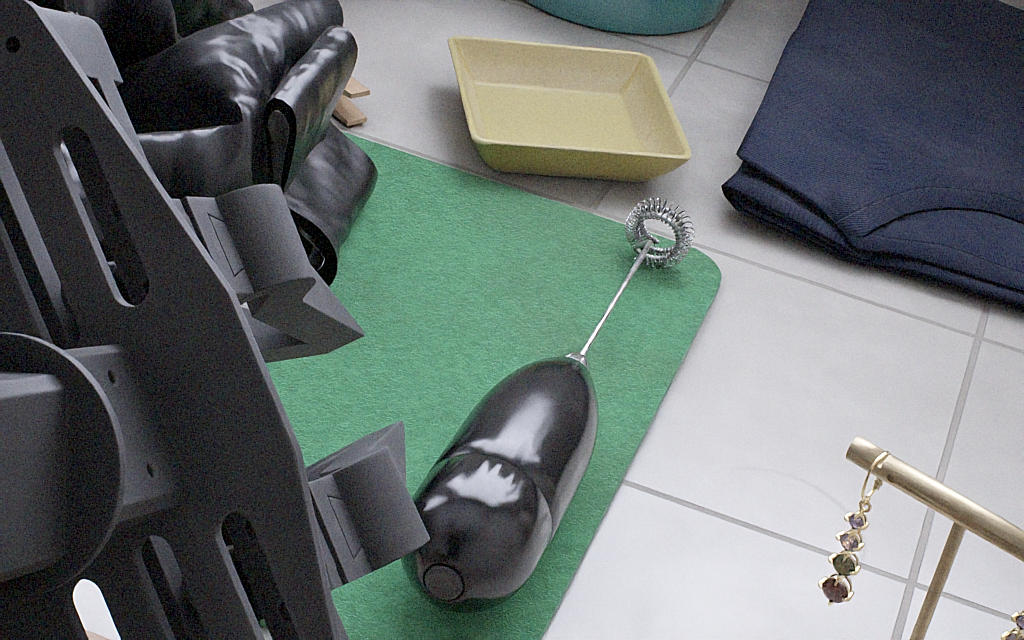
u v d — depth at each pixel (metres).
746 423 0.657
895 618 0.589
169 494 0.322
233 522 0.344
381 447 0.375
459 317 0.671
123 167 0.331
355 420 0.615
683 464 0.633
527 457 0.550
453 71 0.826
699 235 0.751
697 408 0.659
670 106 0.789
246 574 0.344
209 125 0.650
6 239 0.339
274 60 0.660
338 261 0.686
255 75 0.648
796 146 0.787
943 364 0.707
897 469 0.488
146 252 0.330
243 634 0.328
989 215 0.787
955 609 0.597
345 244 0.696
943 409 0.684
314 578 0.324
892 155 0.805
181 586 0.351
